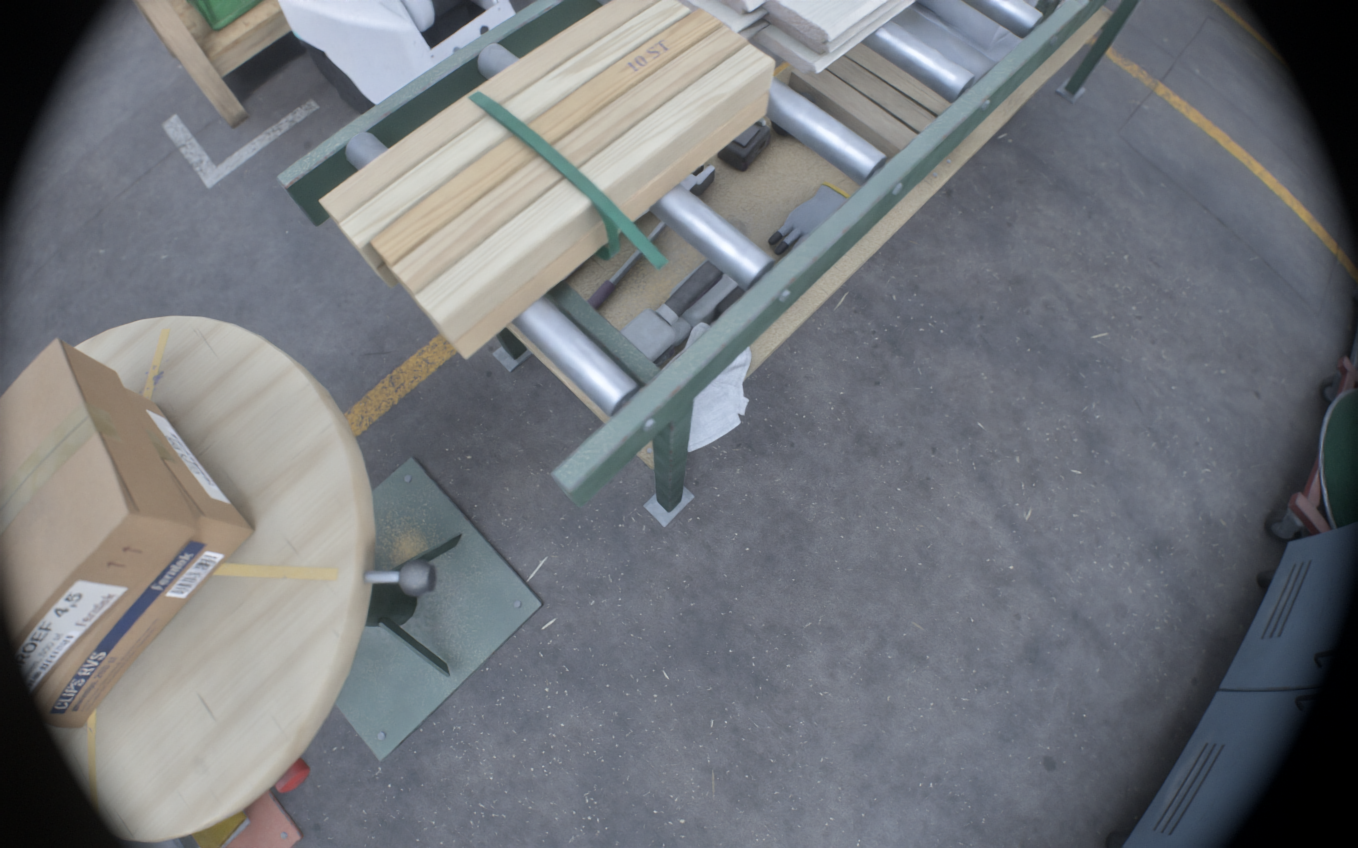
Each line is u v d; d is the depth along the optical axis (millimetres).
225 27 1643
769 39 818
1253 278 1673
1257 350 1588
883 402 1515
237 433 636
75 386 472
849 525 1412
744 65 704
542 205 632
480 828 1188
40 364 479
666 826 1198
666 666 1304
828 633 1331
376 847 1167
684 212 741
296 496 614
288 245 1651
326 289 1603
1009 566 1383
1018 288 1633
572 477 634
